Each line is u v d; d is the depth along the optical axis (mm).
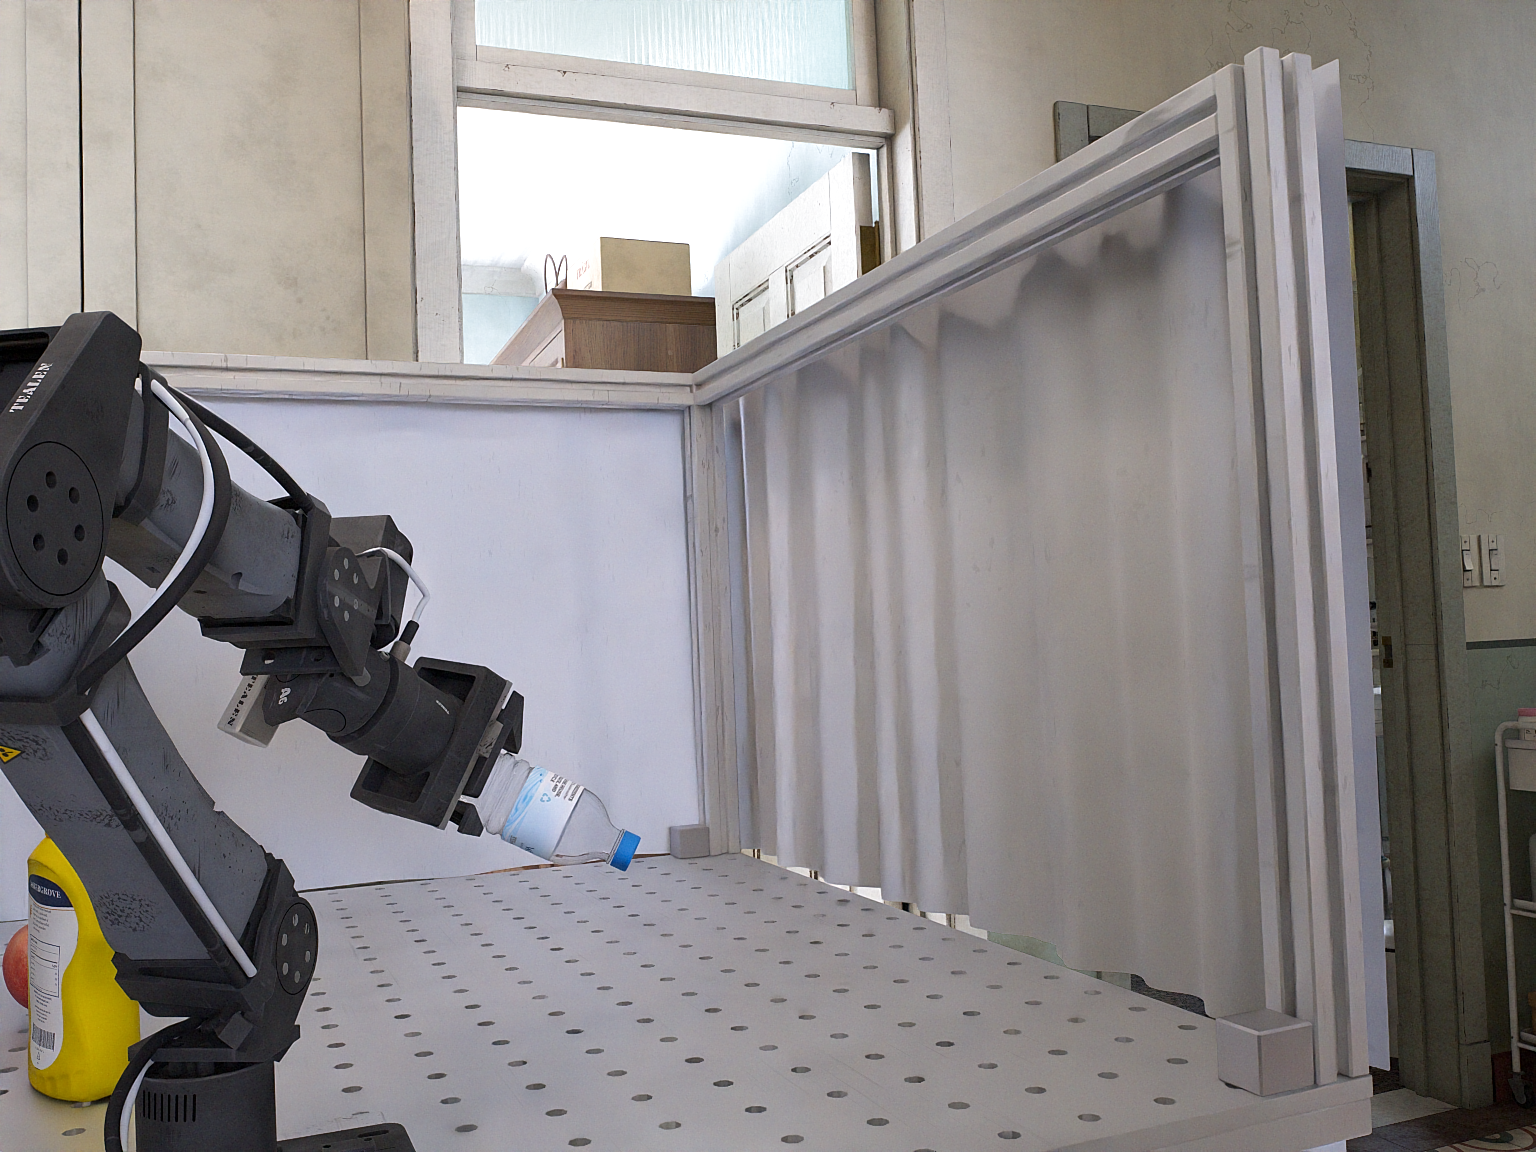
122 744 523
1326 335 780
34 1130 756
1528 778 2871
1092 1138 688
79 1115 779
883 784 1333
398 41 1658
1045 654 1083
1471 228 3047
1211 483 897
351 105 1641
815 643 1466
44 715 478
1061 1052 835
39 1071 813
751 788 1691
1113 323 996
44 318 1499
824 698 1440
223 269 1577
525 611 1638
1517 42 3137
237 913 597
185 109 1571
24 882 1396
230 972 579
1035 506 1094
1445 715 2922
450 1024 945
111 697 516
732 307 3329
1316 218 782
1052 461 1059
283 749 1514
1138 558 978
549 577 1643
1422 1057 2971
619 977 1062
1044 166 2634
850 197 2671
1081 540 1039
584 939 1204
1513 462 3055
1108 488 1014
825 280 2814
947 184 2531
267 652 734
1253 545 788
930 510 1268
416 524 1577
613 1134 721
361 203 1639
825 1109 747
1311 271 778
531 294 6482
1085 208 940
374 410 1571
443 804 806
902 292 1172
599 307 3540
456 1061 859
